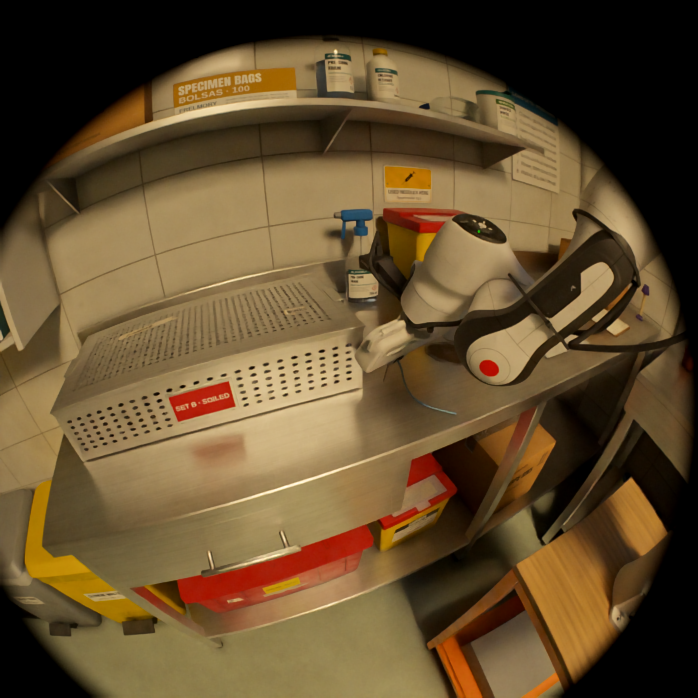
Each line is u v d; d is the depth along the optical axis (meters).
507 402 0.554
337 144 0.680
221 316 0.590
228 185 0.669
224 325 0.579
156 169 0.567
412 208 0.803
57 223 0.521
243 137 0.596
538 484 1.220
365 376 0.631
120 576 0.472
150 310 0.775
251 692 0.843
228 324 0.561
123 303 0.744
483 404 0.554
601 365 0.654
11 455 0.800
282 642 1.013
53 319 0.665
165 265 0.735
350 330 0.523
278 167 0.680
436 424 0.526
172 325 0.586
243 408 0.548
